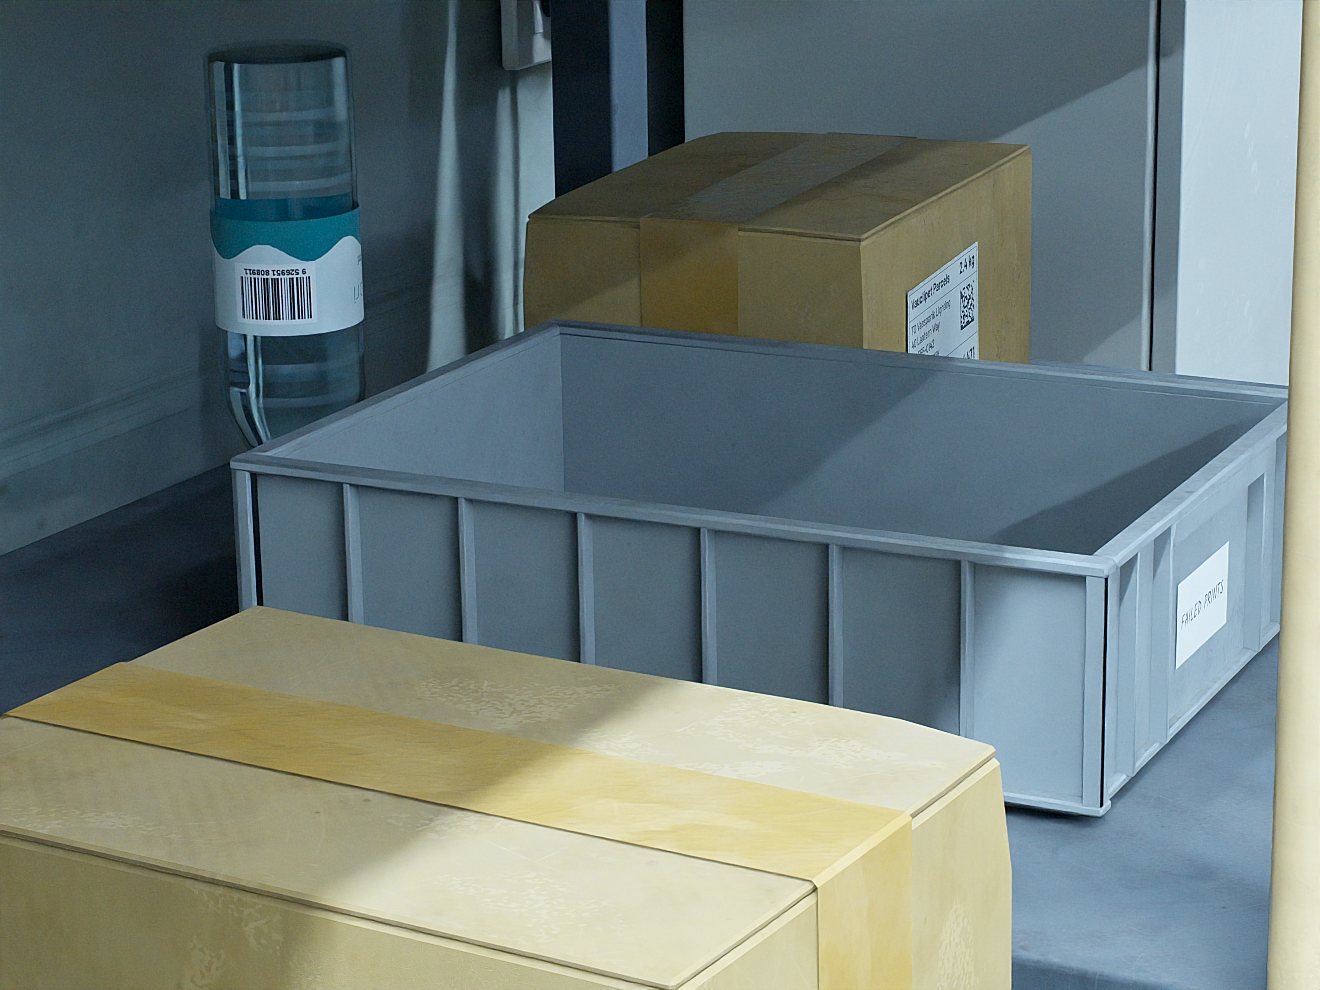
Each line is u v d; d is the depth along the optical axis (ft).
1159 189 6.239
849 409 4.625
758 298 4.903
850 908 2.528
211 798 2.664
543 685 2.915
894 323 4.959
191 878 2.528
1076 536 4.521
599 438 4.817
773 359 4.659
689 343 4.711
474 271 6.267
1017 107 6.326
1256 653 4.240
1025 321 5.552
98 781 2.705
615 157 6.054
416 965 2.430
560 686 2.912
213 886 2.517
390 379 6.055
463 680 2.932
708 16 6.591
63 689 2.918
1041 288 6.395
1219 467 4.007
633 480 4.809
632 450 4.797
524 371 4.715
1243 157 6.504
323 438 4.255
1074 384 4.467
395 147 5.979
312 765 2.725
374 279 5.970
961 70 6.362
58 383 5.215
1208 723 4.062
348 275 4.782
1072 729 3.727
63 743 2.794
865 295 4.842
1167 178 6.226
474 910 2.440
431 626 4.078
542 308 5.050
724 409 4.713
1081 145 6.283
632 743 2.769
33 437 5.177
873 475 4.635
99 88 5.218
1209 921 3.483
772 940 2.428
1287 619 2.912
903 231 4.955
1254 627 4.217
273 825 2.606
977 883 2.739
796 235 4.862
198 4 5.417
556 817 2.606
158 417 5.454
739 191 5.131
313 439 4.233
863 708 3.839
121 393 5.360
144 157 5.340
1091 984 3.376
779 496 4.709
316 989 2.486
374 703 2.877
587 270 5.003
